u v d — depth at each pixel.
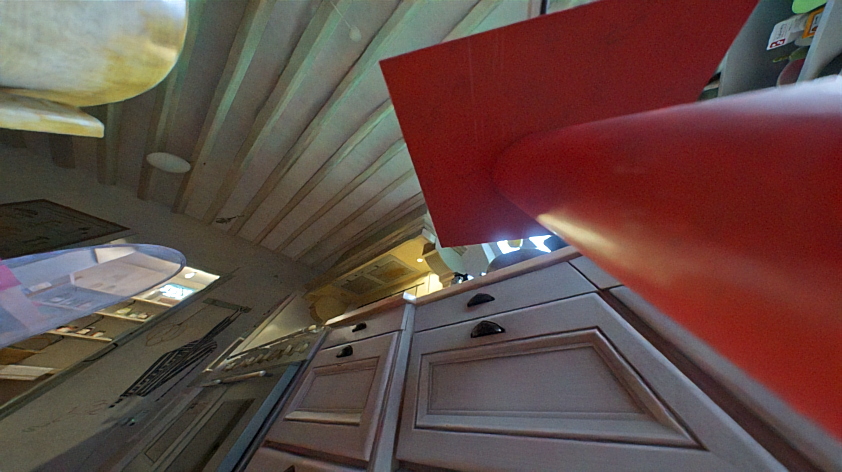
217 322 2.111
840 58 0.745
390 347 0.470
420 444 0.304
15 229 1.591
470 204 0.281
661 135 0.069
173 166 1.731
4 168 1.742
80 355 2.105
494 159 0.231
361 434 0.333
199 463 0.658
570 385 0.266
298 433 0.423
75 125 0.159
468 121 0.201
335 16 1.216
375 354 0.482
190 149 1.901
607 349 0.265
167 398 1.610
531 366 0.311
